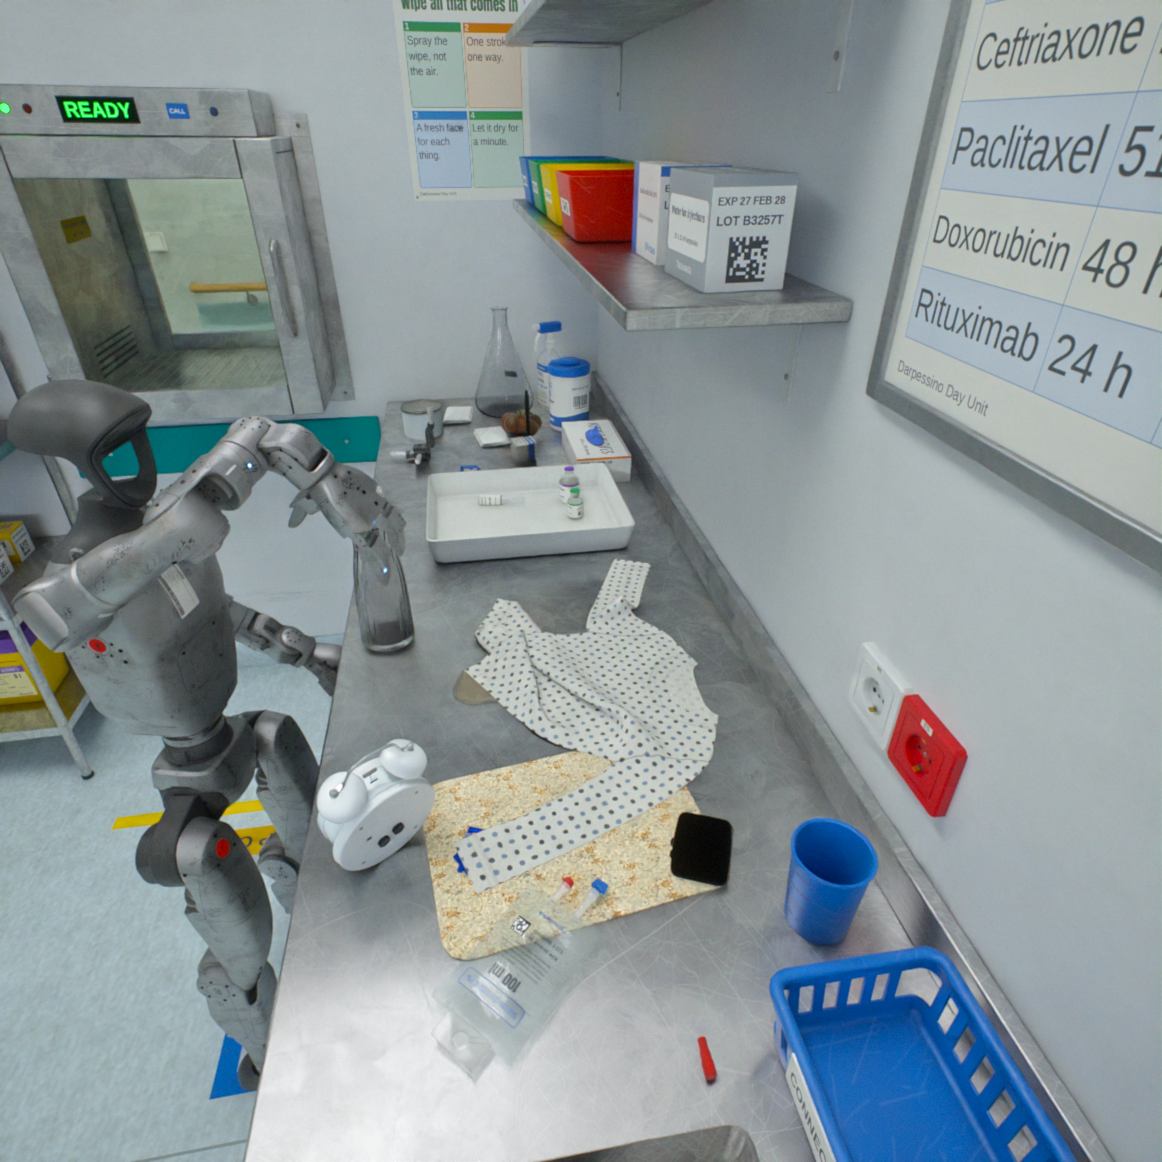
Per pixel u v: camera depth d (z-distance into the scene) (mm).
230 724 1160
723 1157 557
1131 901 483
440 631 1144
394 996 665
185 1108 1386
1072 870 530
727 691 1021
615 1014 651
